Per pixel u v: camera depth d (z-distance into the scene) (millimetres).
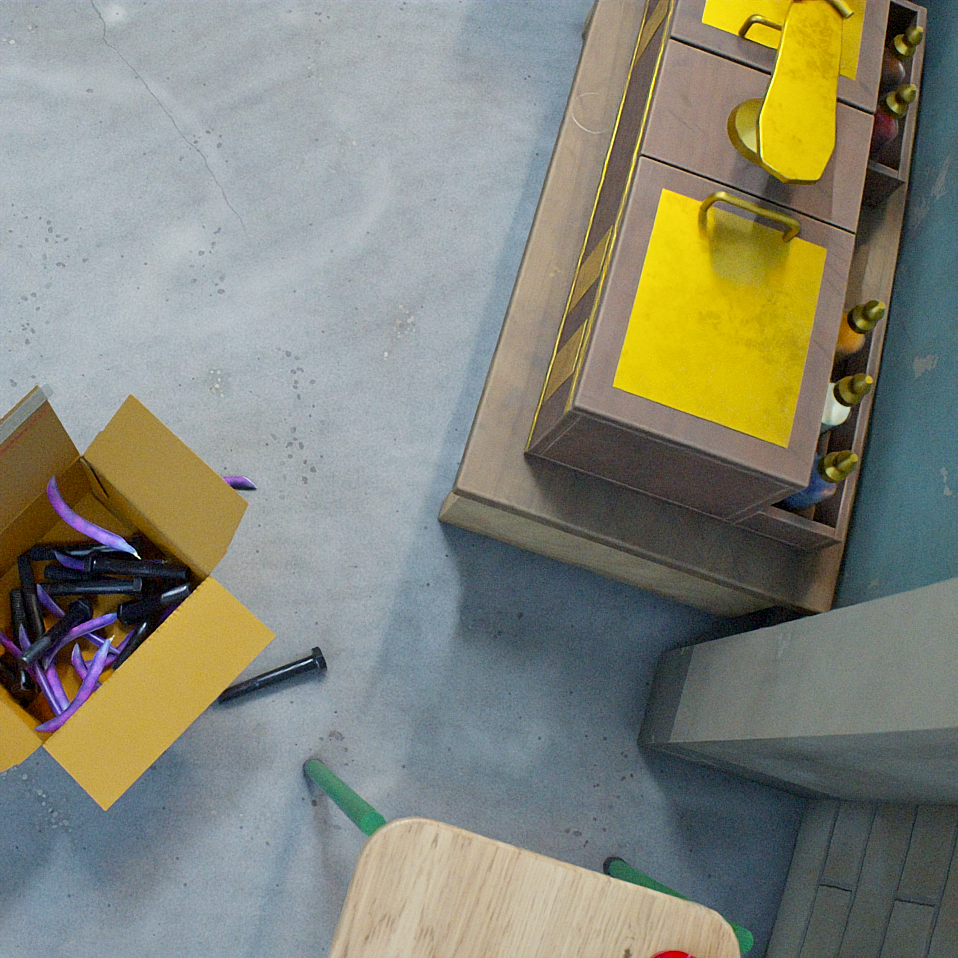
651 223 1120
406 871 950
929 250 1291
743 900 1378
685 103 1155
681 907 945
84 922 1365
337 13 1654
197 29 1644
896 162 1278
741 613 1409
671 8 1203
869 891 1186
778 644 1114
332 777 1217
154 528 1331
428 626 1453
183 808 1398
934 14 1444
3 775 1403
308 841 1391
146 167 1592
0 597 1447
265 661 1440
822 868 1304
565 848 1392
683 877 1384
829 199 1134
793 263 1113
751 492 1125
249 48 1638
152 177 1588
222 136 1604
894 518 1192
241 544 1473
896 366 1296
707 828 1398
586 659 1446
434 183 1593
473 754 1417
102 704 1259
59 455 1283
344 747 1417
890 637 903
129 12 1650
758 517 1184
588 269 1223
